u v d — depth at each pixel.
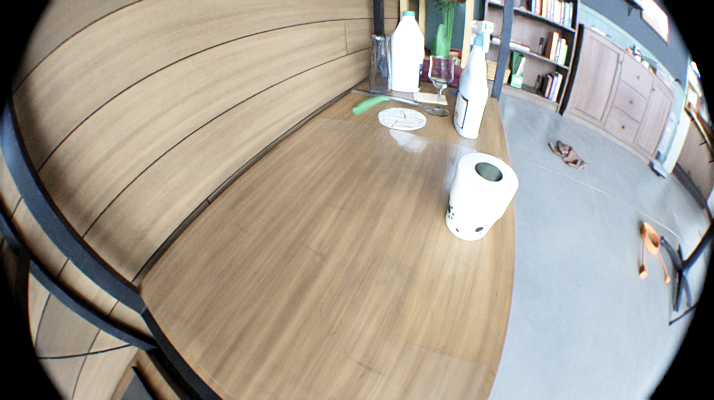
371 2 0.734
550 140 0.984
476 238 0.291
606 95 0.887
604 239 0.480
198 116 0.337
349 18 0.651
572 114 1.213
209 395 0.157
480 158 0.270
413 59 0.651
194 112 0.327
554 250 0.506
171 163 0.312
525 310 0.401
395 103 0.663
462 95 0.464
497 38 1.245
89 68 0.112
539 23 1.115
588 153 0.897
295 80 0.547
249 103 0.440
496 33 1.412
